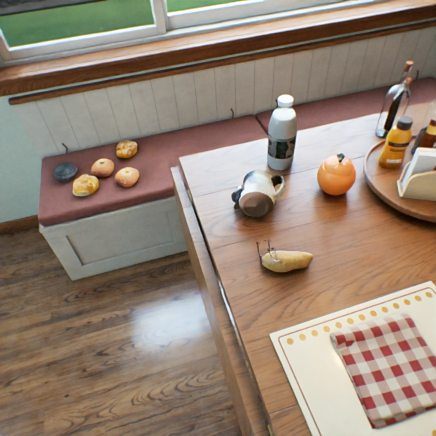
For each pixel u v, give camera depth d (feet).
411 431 2.084
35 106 5.174
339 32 5.722
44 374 4.906
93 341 5.185
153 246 5.925
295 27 5.429
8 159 5.703
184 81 5.539
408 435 2.071
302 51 5.740
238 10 5.527
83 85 5.173
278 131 3.355
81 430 4.423
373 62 6.260
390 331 2.453
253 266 2.928
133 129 5.868
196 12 5.380
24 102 5.045
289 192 3.481
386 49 6.150
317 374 2.323
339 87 6.429
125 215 5.228
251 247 3.059
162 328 5.263
